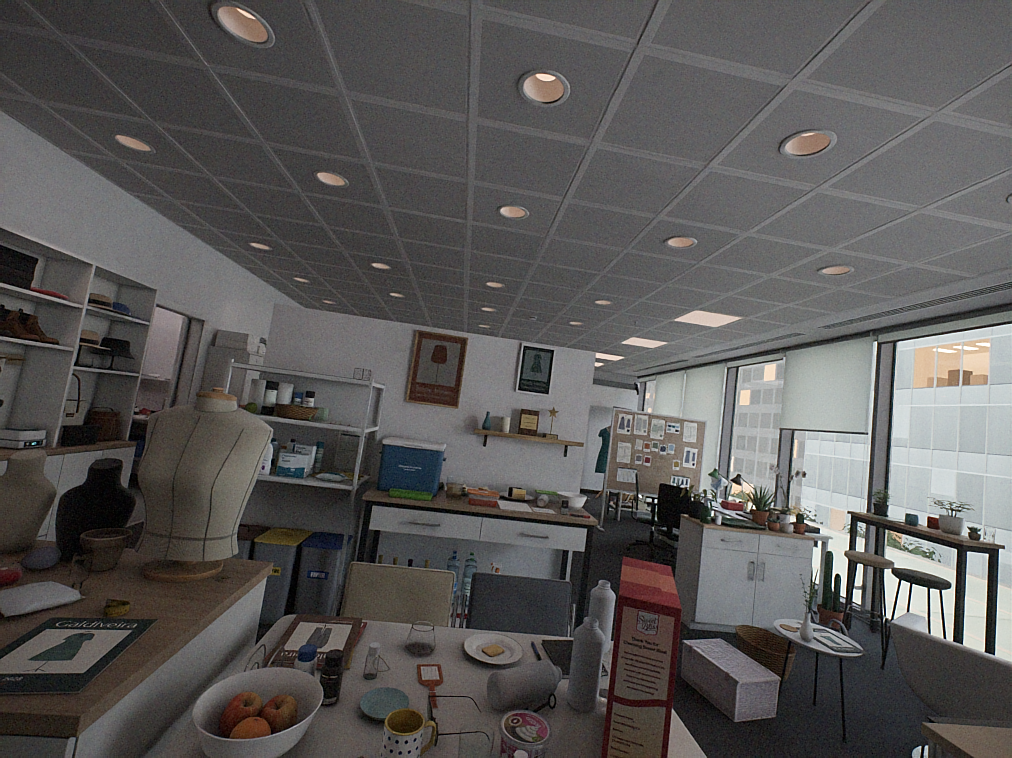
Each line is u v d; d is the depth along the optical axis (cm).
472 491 300.3
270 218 383.3
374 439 342.6
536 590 197.0
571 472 360.4
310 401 332.7
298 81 207.8
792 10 143.7
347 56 188.5
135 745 94.5
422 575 190.7
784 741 240.5
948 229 259.1
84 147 300.2
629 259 367.5
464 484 339.6
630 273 399.4
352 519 339.0
